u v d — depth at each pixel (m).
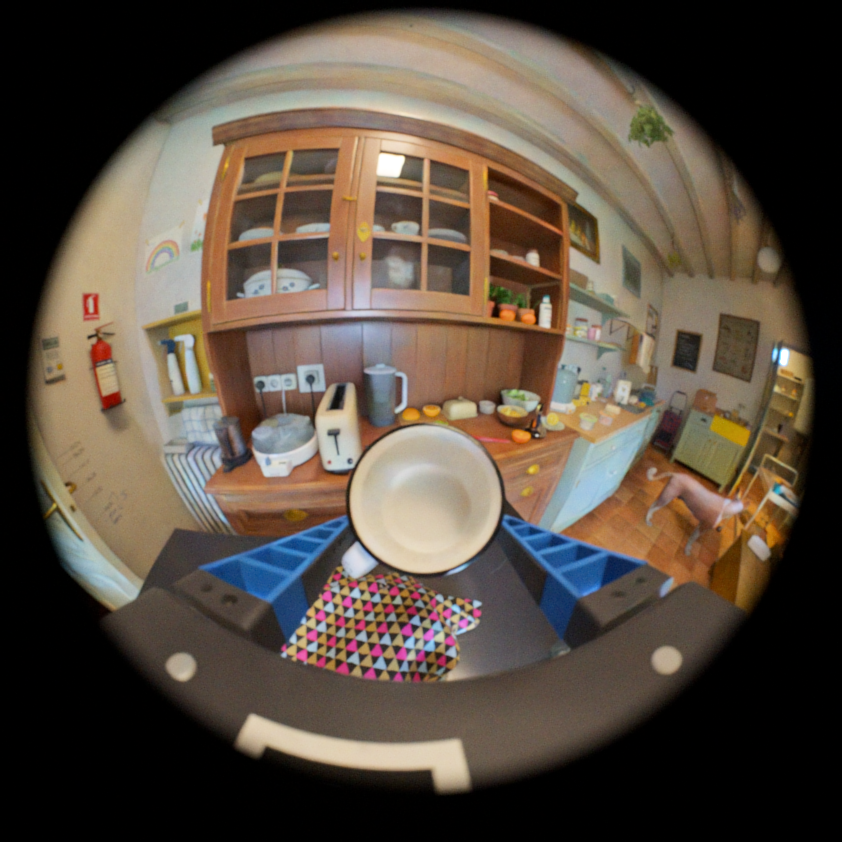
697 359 1.407
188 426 0.622
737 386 0.820
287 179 0.366
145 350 0.507
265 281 0.493
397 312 0.612
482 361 1.079
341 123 0.293
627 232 1.159
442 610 0.254
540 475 0.841
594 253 1.106
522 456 0.742
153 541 0.401
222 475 0.464
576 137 0.473
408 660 0.153
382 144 0.376
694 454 1.296
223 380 0.542
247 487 0.449
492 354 1.083
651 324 1.752
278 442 0.643
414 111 0.482
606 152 0.471
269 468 0.494
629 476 1.610
